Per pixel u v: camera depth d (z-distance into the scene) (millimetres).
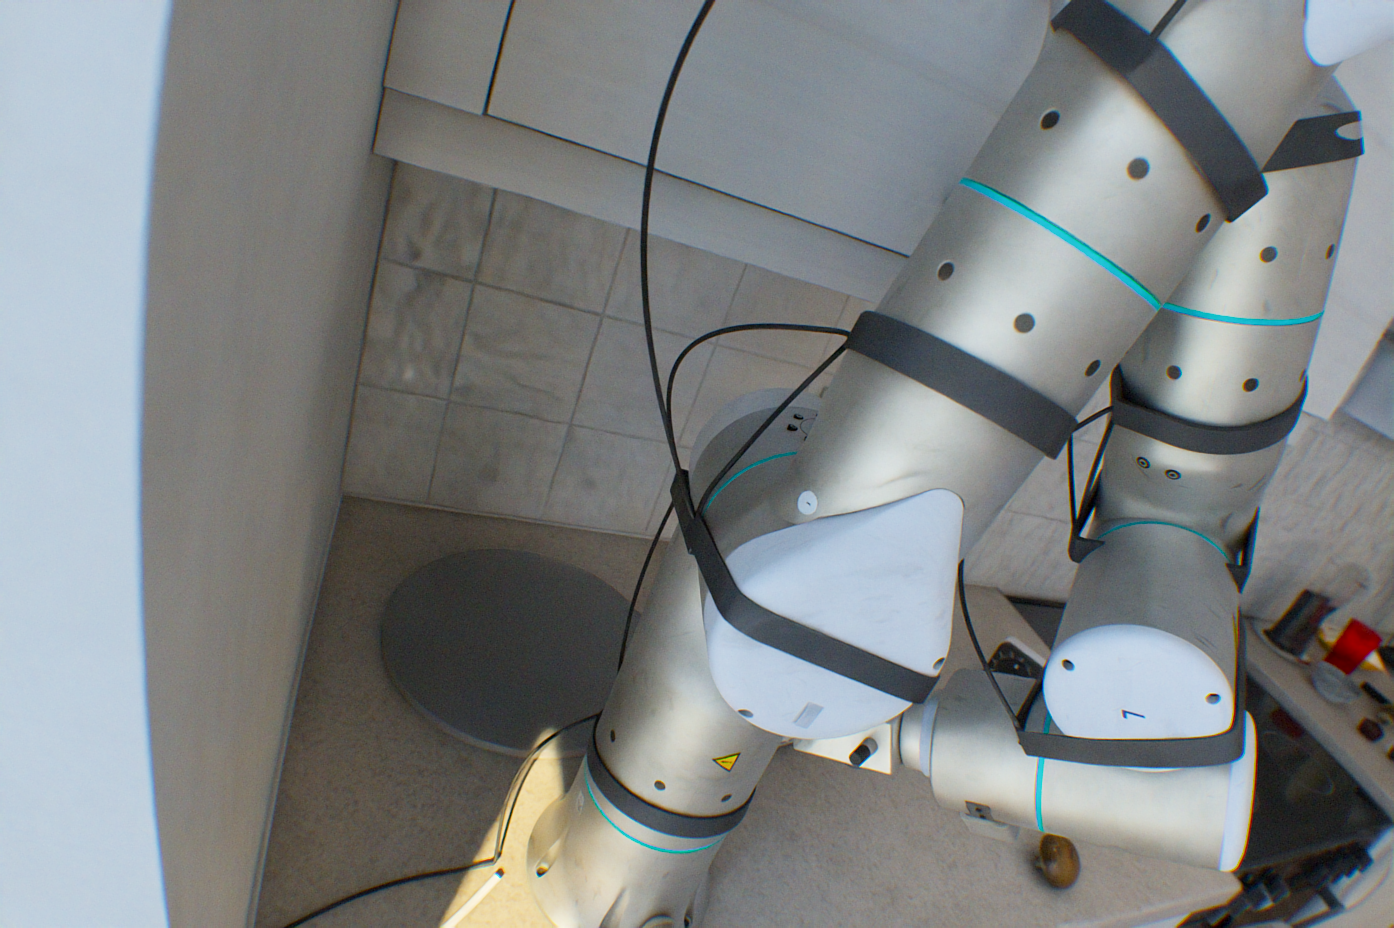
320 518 679
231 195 169
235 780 345
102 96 106
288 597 494
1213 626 383
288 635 538
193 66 122
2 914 193
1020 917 704
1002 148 300
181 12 109
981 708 485
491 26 444
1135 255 278
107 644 156
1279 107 256
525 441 946
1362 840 1064
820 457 345
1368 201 692
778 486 371
